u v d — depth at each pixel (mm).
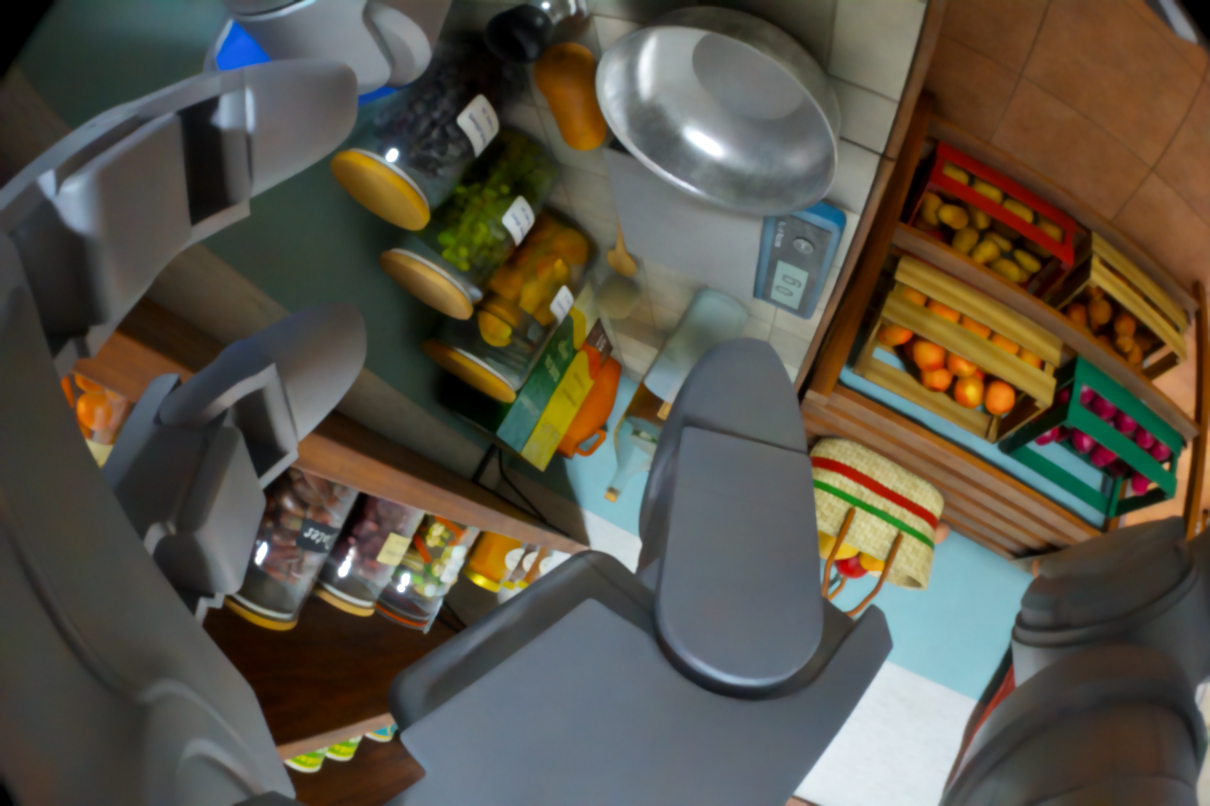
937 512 1022
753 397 68
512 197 629
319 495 522
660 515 65
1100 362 893
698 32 365
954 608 1165
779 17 321
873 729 1122
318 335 111
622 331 1124
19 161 180
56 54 149
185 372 224
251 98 65
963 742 1069
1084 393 924
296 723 475
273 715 459
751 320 803
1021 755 66
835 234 484
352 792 799
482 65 470
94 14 162
